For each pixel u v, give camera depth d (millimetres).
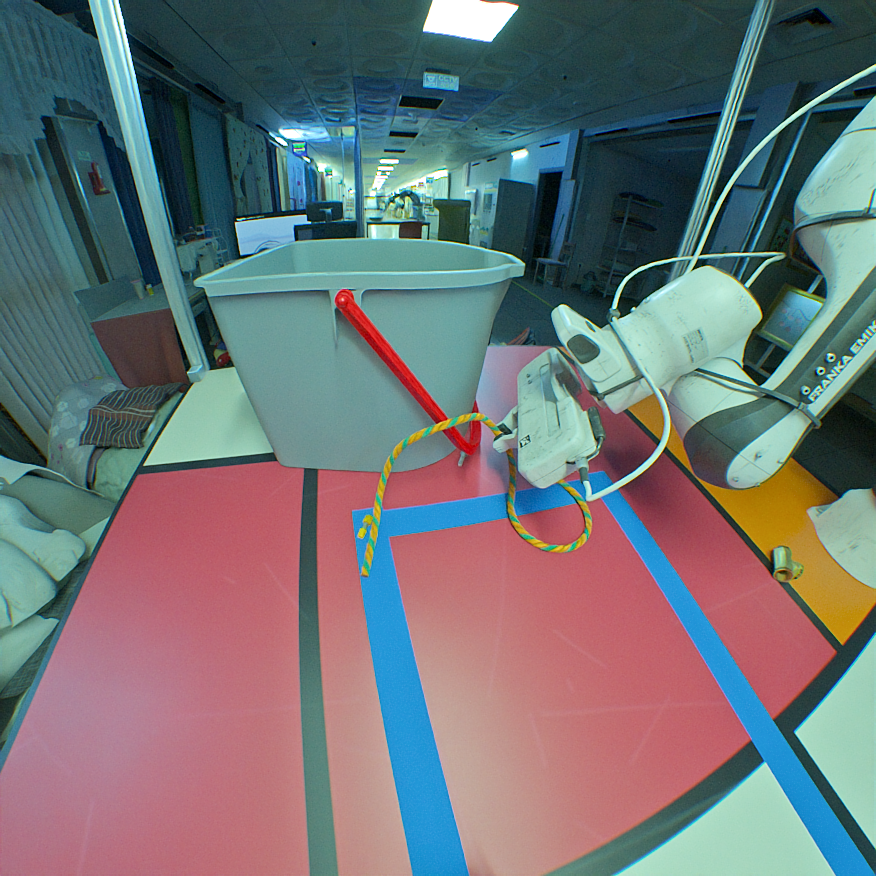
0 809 101
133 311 1306
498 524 370
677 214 4429
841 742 146
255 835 132
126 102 283
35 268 946
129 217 1542
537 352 763
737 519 367
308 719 201
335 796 159
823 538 320
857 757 134
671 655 237
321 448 396
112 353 1361
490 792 165
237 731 184
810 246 161
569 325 263
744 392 205
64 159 989
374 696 221
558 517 379
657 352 247
